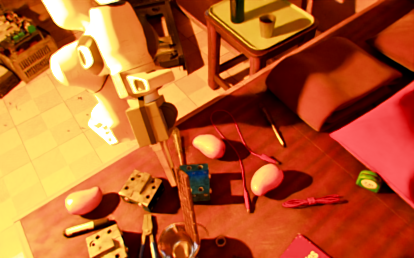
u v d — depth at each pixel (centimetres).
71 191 107.5
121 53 62.4
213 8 162.7
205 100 197.0
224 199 101.4
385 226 92.5
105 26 61.2
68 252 95.4
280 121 117.7
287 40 144.3
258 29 149.9
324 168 105.0
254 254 90.8
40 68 227.2
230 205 100.1
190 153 112.6
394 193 98.1
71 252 95.4
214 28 165.6
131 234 97.1
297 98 114.9
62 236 98.5
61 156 180.8
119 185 107.4
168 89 205.1
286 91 117.9
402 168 91.0
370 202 97.0
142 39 64.2
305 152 109.2
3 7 234.6
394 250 88.5
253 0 164.2
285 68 120.1
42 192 168.1
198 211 99.7
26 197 167.1
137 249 94.3
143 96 65.4
